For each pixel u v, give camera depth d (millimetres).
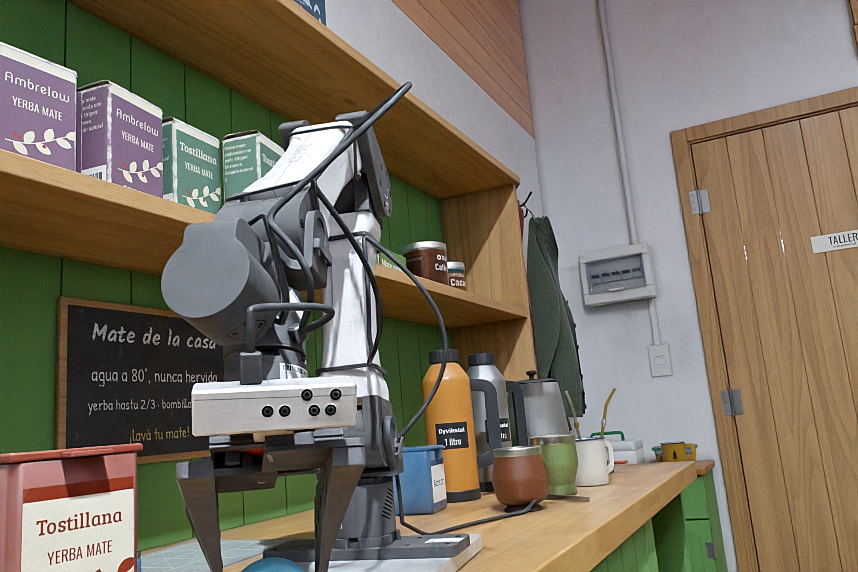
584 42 3067
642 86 2925
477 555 736
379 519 688
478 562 700
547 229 2569
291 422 396
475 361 1420
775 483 2516
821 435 2471
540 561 680
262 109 1363
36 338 877
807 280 2554
